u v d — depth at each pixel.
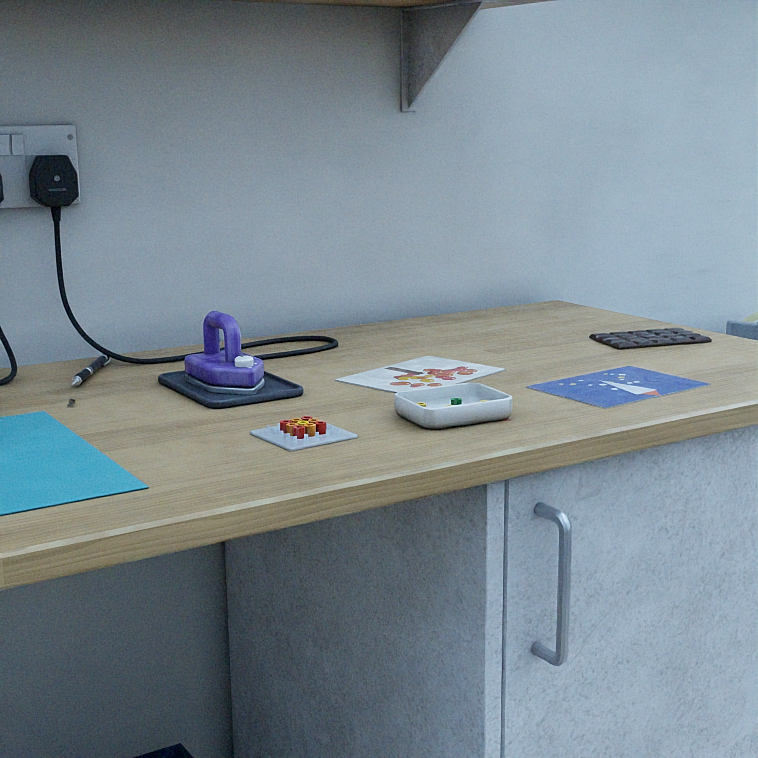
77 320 1.317
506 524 0.970
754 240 1.884
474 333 1.412
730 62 1.779
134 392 1.138
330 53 1.420
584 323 1.468
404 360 1.267
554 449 0.959
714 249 1.839
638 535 1.056
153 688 1.458
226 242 1.395
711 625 1.135
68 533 0.763
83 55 1.264
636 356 1.275
